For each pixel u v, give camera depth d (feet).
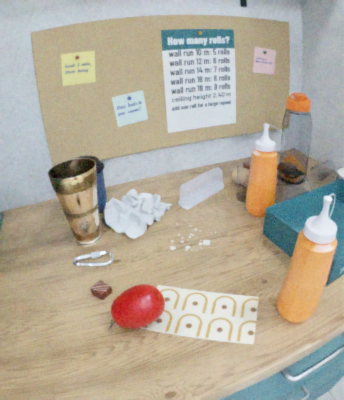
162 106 2.396
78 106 2.159
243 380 1.036
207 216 2.109
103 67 2.082
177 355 1.181
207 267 1.667
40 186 2.381
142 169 2.646
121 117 2.321
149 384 1.055
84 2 1.807
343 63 2.163
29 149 2.206
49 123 2.137
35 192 2.388
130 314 1.215
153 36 2.087
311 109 2.778
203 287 1.536
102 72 2.098
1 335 1.243
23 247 1.895
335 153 2.619
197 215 2.128
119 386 1.046
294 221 1.955
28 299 1.481
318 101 2.645
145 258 1.767
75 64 1.994
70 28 1.845
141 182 2.619
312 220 1.087
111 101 2.233
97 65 2.059
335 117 2.489
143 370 1.118
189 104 2.464
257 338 1.218
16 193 2.326
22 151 2.190
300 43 2.554
